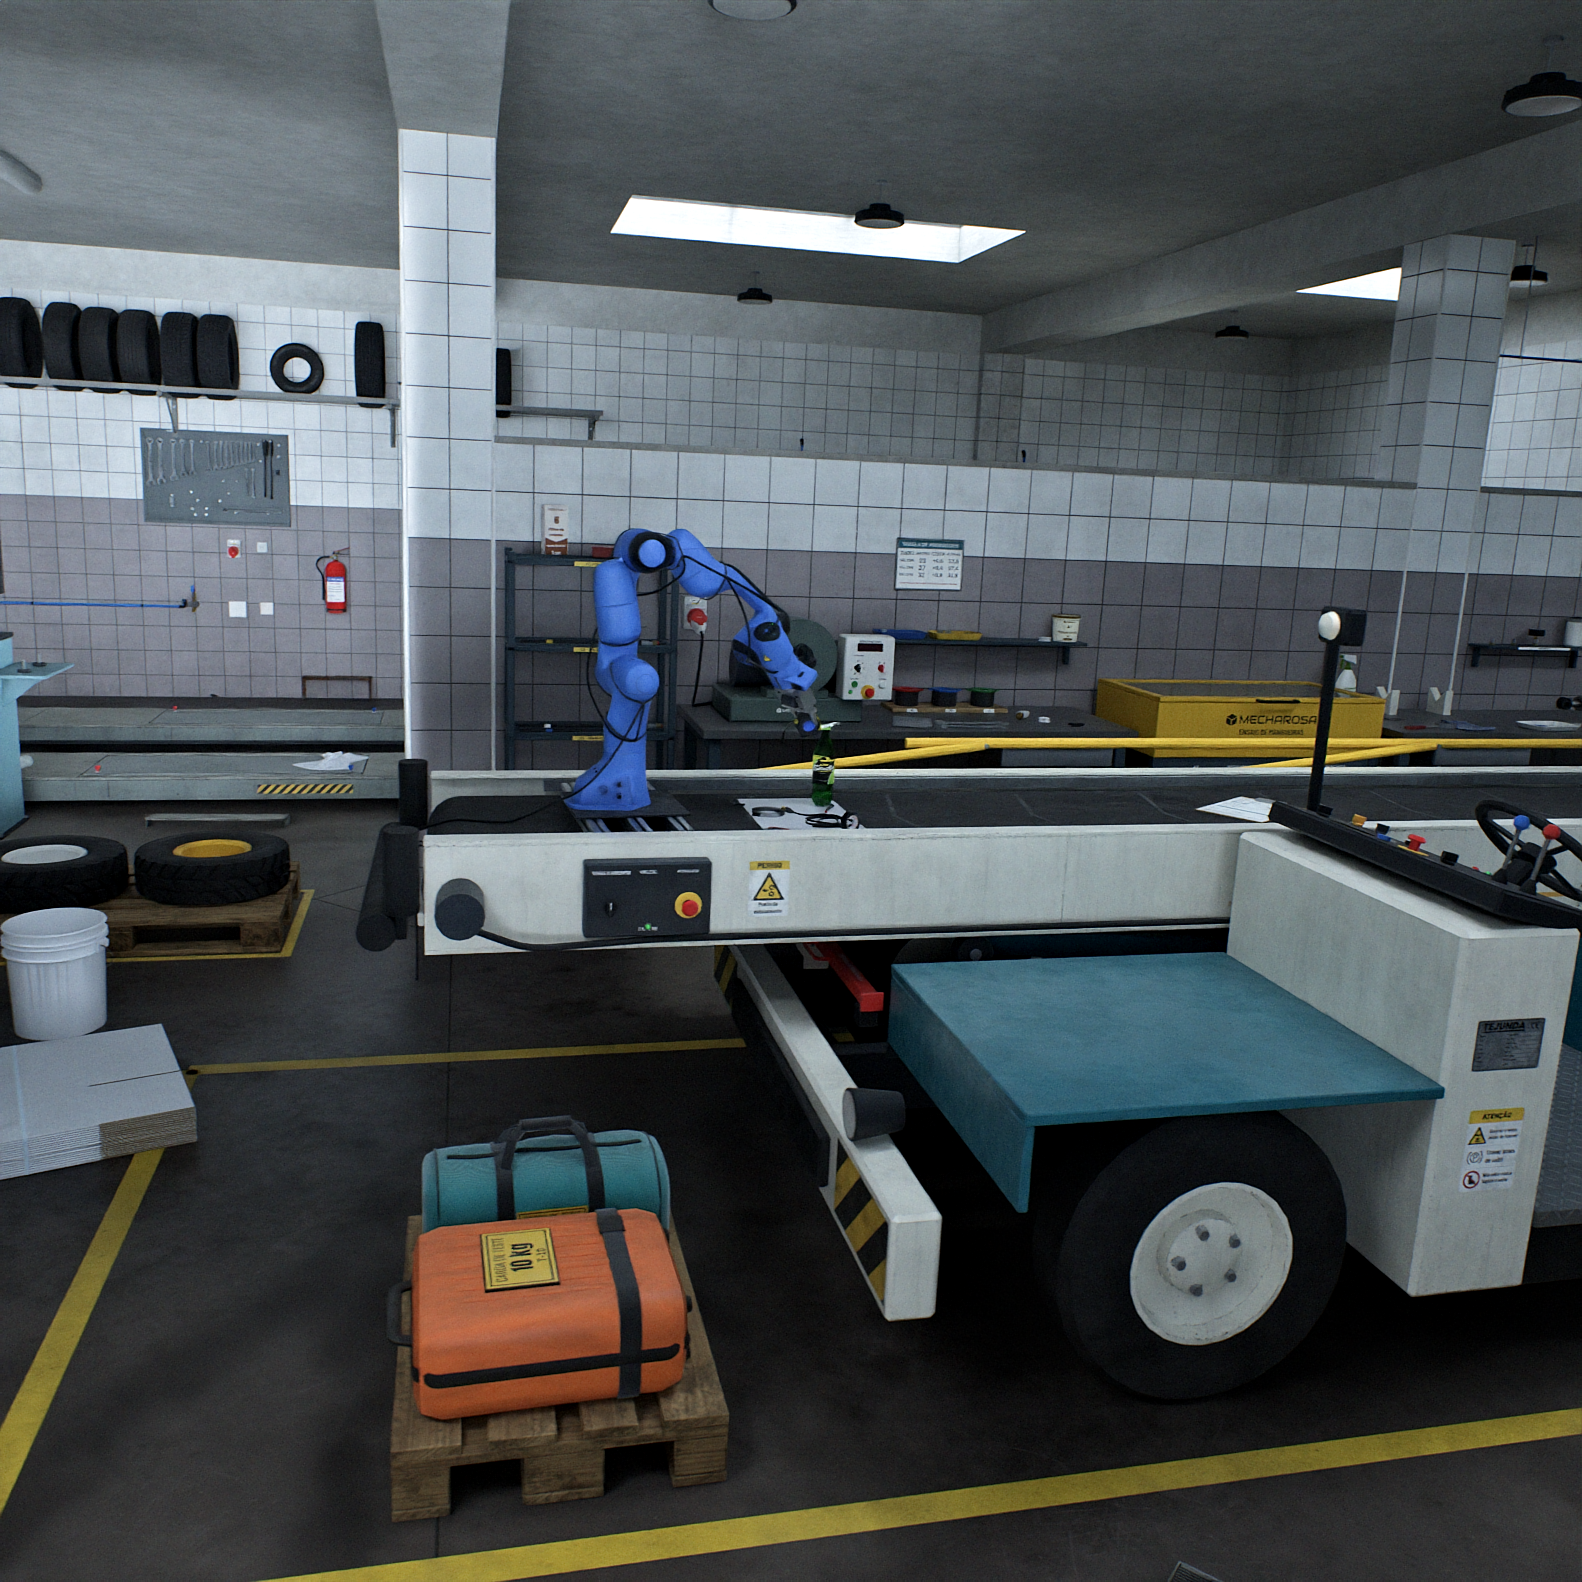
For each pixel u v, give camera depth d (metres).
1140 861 3.505
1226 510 6.328
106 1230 3.267
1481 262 6.358
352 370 10.889
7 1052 3.990
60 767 7.416
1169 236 8.213
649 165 6.994
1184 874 3.542
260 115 6.349
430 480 5.517
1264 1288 2.792
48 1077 3.838
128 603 10.875
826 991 3.908
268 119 6.414
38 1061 3.938
